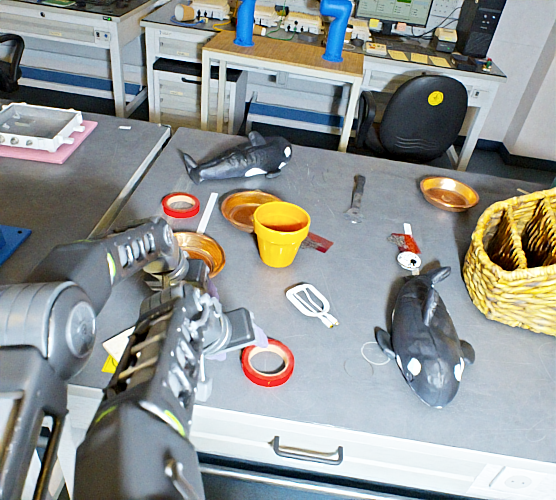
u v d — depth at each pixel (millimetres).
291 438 943
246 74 3616
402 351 989
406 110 2584
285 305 1121
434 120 2614
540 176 3940
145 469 295
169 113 3360
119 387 417
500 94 3950
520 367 1054
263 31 3077
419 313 1018
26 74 3863
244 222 1372
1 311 429
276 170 1610
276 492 1617
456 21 3569
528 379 1029
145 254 688
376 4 3377
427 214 1537
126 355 452
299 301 1137
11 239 1175
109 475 297
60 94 4086
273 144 1607
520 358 1076
